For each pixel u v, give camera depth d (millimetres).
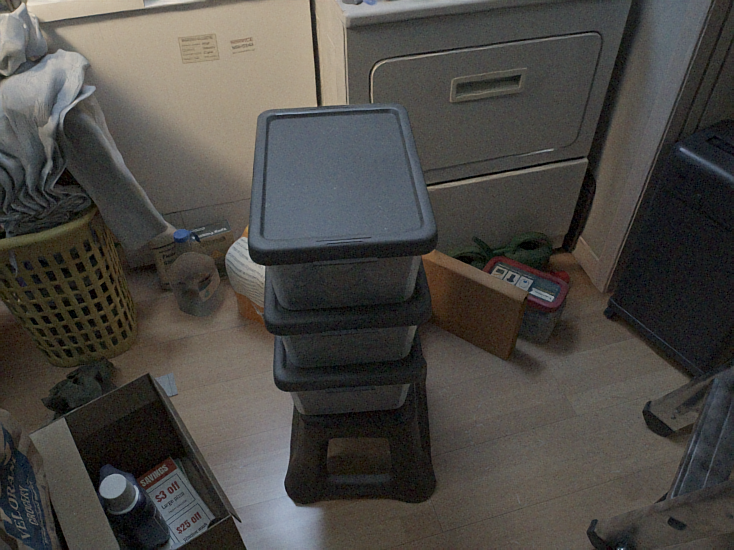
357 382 1185
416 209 999
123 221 1535
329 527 1446
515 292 1622
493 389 1716
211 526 1088
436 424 1639
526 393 1705
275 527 1447
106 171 1428
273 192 1035
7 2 1948
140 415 1392
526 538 1421
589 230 1981
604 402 1680
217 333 1869
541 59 1520
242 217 2014
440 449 1587
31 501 1041
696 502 1092
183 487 1475
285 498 1498
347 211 997
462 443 1598
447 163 1674
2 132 1246
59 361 1754
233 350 1822
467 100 1546
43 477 1134
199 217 1966
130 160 1756
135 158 1756
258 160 1086
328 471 1464
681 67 1422
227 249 1946
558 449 1582
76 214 1489
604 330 1860
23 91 1231
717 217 1425
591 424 1632
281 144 1138
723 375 1369
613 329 1862
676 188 1488
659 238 1601
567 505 1475
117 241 2171
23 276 1485
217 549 1150
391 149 1122
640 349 1807
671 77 1456
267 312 1064
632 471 1534
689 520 1135
